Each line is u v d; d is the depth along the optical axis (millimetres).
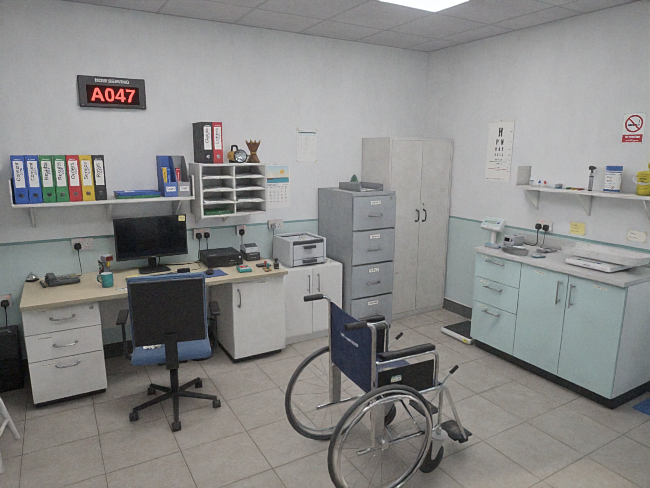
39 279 3372
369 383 2217
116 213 3616
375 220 4110
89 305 3027
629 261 2973
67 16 3223
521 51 3912
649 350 3159
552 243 3805
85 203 3224
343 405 3105
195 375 3501
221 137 3615
